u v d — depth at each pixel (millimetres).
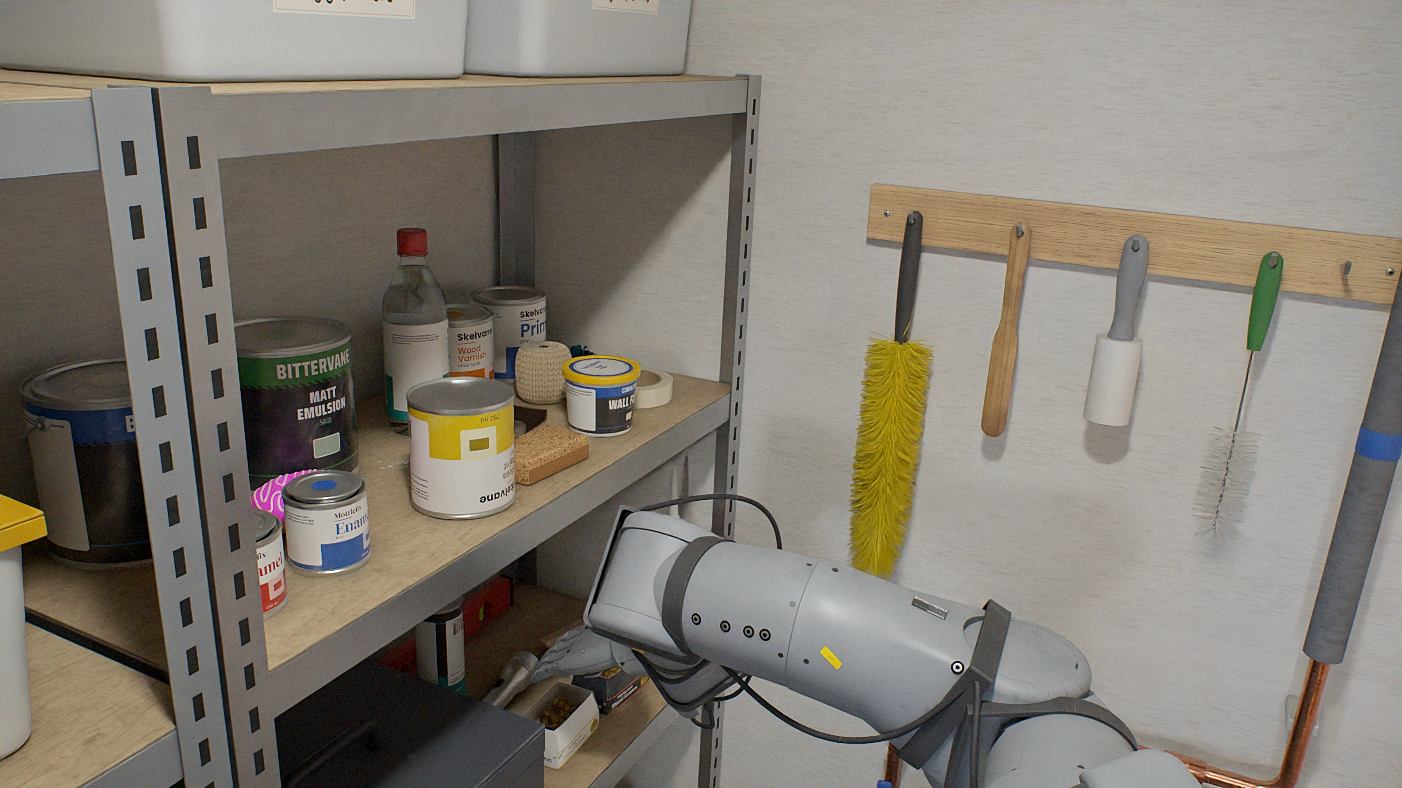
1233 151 1182
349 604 907
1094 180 1257
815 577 714
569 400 1314
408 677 1362
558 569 1807
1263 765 1352
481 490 1070
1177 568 1335
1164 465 1308
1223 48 1160
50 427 902
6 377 999
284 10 794
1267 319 1161
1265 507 1268
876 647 684
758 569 729
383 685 1343
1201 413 1272
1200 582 1326
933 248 1367
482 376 1387
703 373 1573
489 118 920
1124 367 1225
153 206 646
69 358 1052
